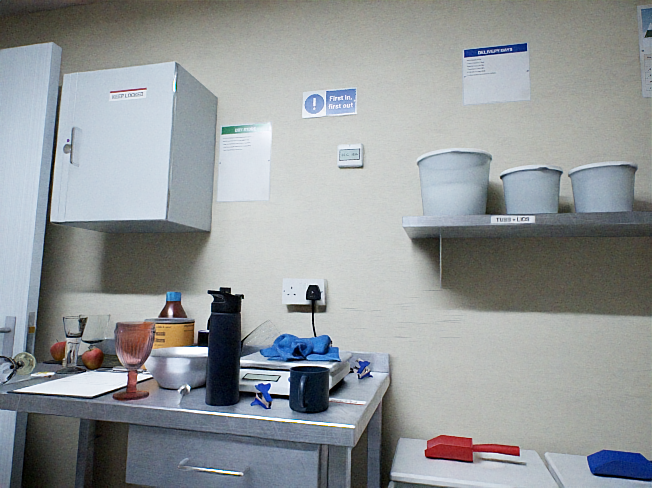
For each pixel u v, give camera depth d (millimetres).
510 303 1374
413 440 1345
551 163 1392
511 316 1369
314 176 1579
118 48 1857
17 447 1484
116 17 1879
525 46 1451
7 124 1639
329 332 1501
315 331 1513
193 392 1096
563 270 1348
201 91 1593
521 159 1415
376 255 1493
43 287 1810
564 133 1393
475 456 1224
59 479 1688
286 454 887
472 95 1474
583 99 1391
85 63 1891
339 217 1539
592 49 1401
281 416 904
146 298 1687
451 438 1241
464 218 1175
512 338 1361
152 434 963
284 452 888
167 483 941
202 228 1591
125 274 1722
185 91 1492
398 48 1558
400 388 1424
